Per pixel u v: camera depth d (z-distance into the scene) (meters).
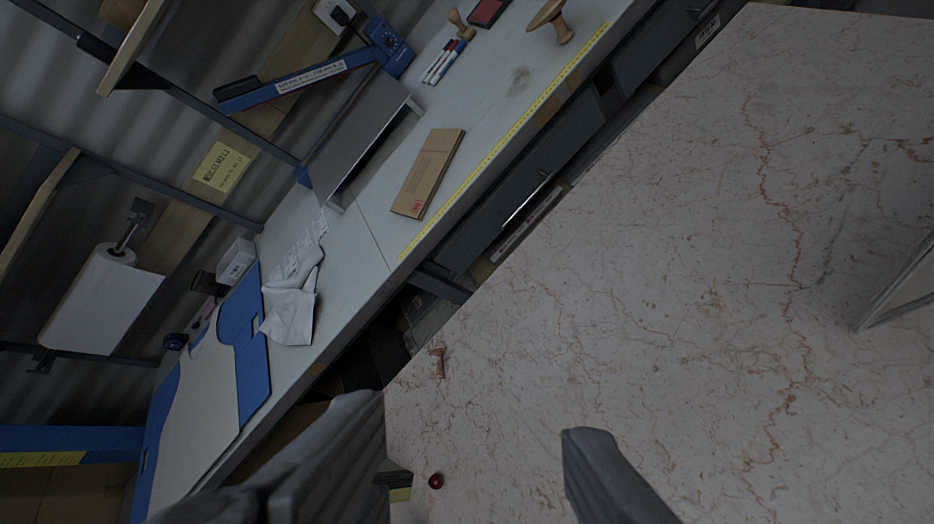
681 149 0.572
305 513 0.055
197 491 0.900
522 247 0.691
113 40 0.858
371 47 1.014
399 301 1.646
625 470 0.076
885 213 0.402
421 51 1.058
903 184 0.402
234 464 0.897
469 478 0.583
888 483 0.333
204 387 1.074
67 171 0.882
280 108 1.116
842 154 0.445
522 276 0.666
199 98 1.079
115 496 1.341
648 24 0.702
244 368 0.970
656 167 0.586
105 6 0.695
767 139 0.502
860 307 0.387
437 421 0.661
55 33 0.874
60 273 1.183
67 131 0.986
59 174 0.842
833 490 0.352
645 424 0.465
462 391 0.652
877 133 0.432
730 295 0.461
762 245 0.460
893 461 0.336
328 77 1.020
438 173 0.756
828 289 0.407
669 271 0.516
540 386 0.568
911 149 0.409
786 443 0.383
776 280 0.438
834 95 0.473
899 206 0.397
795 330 0.411
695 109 0.583
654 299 0.514
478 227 0.827
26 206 0.969
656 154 0.595
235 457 0.882
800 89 0.500
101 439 1.205
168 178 1.165
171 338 1.319
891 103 0.435
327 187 0.955
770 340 0.421
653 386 0.475
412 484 0.643
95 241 1.183
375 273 0.783
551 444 0.526
